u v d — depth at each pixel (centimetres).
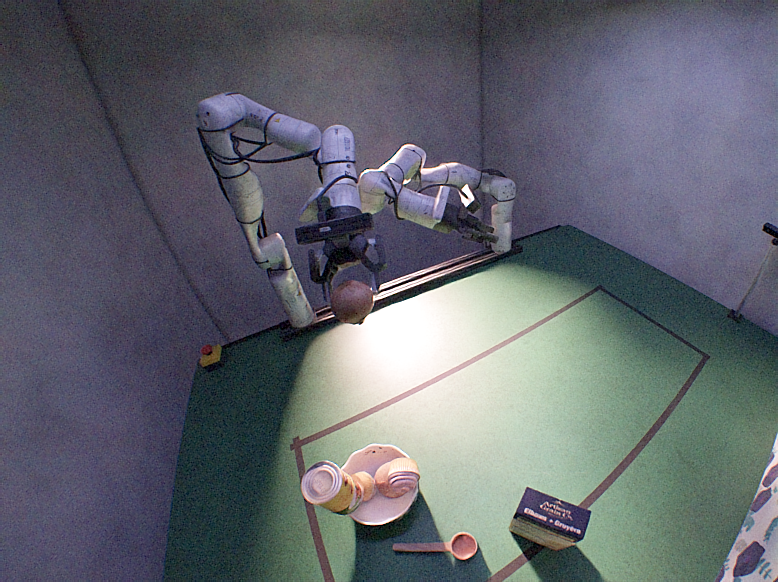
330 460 53.6
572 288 110.8
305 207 42.1
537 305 102.4
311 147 50.0
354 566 35.9
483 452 58.2
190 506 37.1
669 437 57.7
